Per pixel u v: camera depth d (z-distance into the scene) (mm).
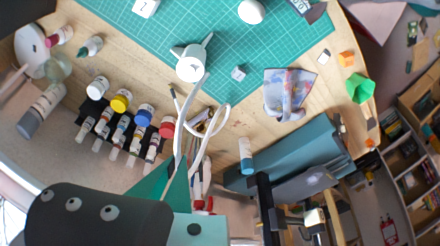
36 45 207
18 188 231
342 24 243
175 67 315
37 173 236
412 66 938
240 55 301
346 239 1287
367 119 421
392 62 975
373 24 274
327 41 273
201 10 240
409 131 1059
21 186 245
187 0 227
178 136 177
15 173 169
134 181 442
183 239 54
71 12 202
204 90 356
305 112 395
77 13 208
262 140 484
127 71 316
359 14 266
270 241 320
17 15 89
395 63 975
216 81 341
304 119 427
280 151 443
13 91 236
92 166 370
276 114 364
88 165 362
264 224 359
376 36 295
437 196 563
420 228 617
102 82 307
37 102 236
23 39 181
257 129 450
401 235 785
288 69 324
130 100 350
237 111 404
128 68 311
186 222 63
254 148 510
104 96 357
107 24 239
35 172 233
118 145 377
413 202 793
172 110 397
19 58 210
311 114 414
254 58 305
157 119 417
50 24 203
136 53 290
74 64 285
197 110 399
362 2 242
